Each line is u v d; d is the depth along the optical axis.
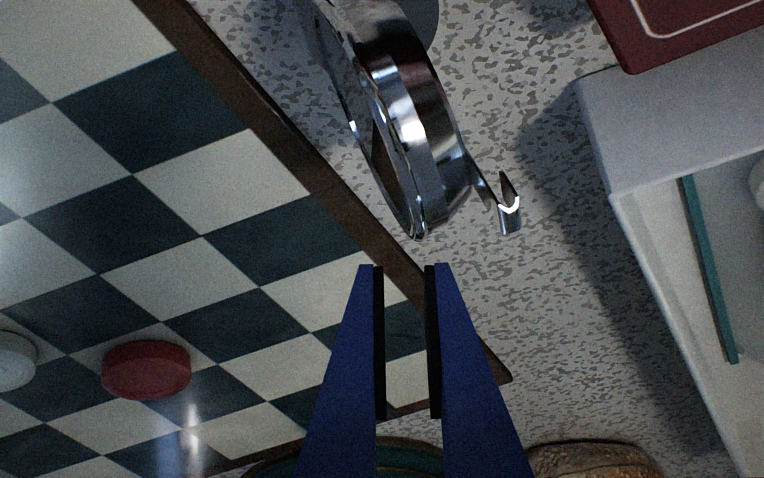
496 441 0.203
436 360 0.225
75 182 0.382
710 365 0.549
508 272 0.469
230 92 0.357
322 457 0.201
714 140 0.350
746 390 0.575
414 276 0.452
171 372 0.469
